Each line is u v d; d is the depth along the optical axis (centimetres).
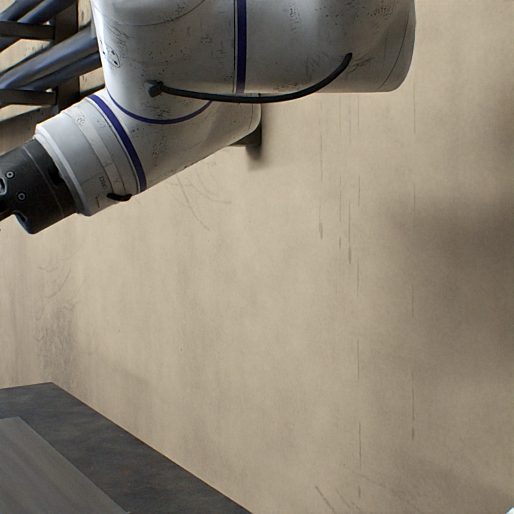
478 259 76.1
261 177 109.3
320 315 99.0
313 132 98.2
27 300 217.5
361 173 90.6
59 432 77.5
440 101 79.3
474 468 78.0
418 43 81.5
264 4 59.7
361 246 91.3
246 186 112.9
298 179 101.6
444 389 81.0
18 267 223.9
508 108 72.0
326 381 98.6
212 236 122.6
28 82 155.6
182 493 61.1
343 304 94.8
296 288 103.3
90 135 67.7
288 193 103.7
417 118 82.2
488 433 76.2
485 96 74.3
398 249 85.9
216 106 70.6
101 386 169.7
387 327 88.1
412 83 82.6
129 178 69.8
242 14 59.5
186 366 133.0
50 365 201.8
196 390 130.3
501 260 73.7
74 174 67.2
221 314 121.4
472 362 77.5
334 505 98.6
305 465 103.7
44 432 77.5
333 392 97.5
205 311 126.0
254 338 113.2
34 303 211.6
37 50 196.9
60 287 191.0
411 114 83.0
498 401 74.9
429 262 81.9
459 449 79.6
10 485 63.0
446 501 81.6
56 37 167.7
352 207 92.3
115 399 162.8
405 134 83.9
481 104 74.7
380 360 89.5
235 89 63.7
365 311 91.3
